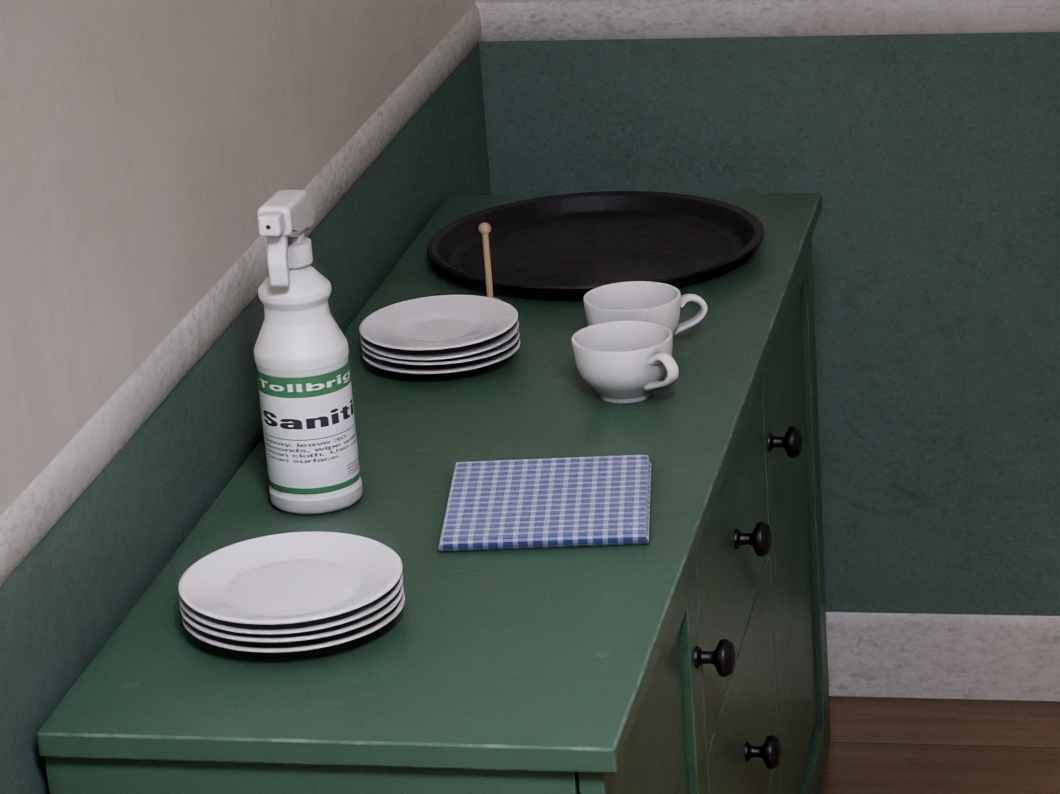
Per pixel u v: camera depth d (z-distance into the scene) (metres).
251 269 2.771
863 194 3.696
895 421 3.801
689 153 3.715
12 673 2.215
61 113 2.307
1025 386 3.753
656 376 2.803
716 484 2.636
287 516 2.607
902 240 3.710
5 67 2.195
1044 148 3.634
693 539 2.510
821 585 3.570
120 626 2.408
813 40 3.634
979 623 3.882
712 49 3.660
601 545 2.502
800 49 3.641
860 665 3.933
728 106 3.684
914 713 3.896
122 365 2.446
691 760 2.618
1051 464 3.786
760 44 3.647
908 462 3.819
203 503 2.654
